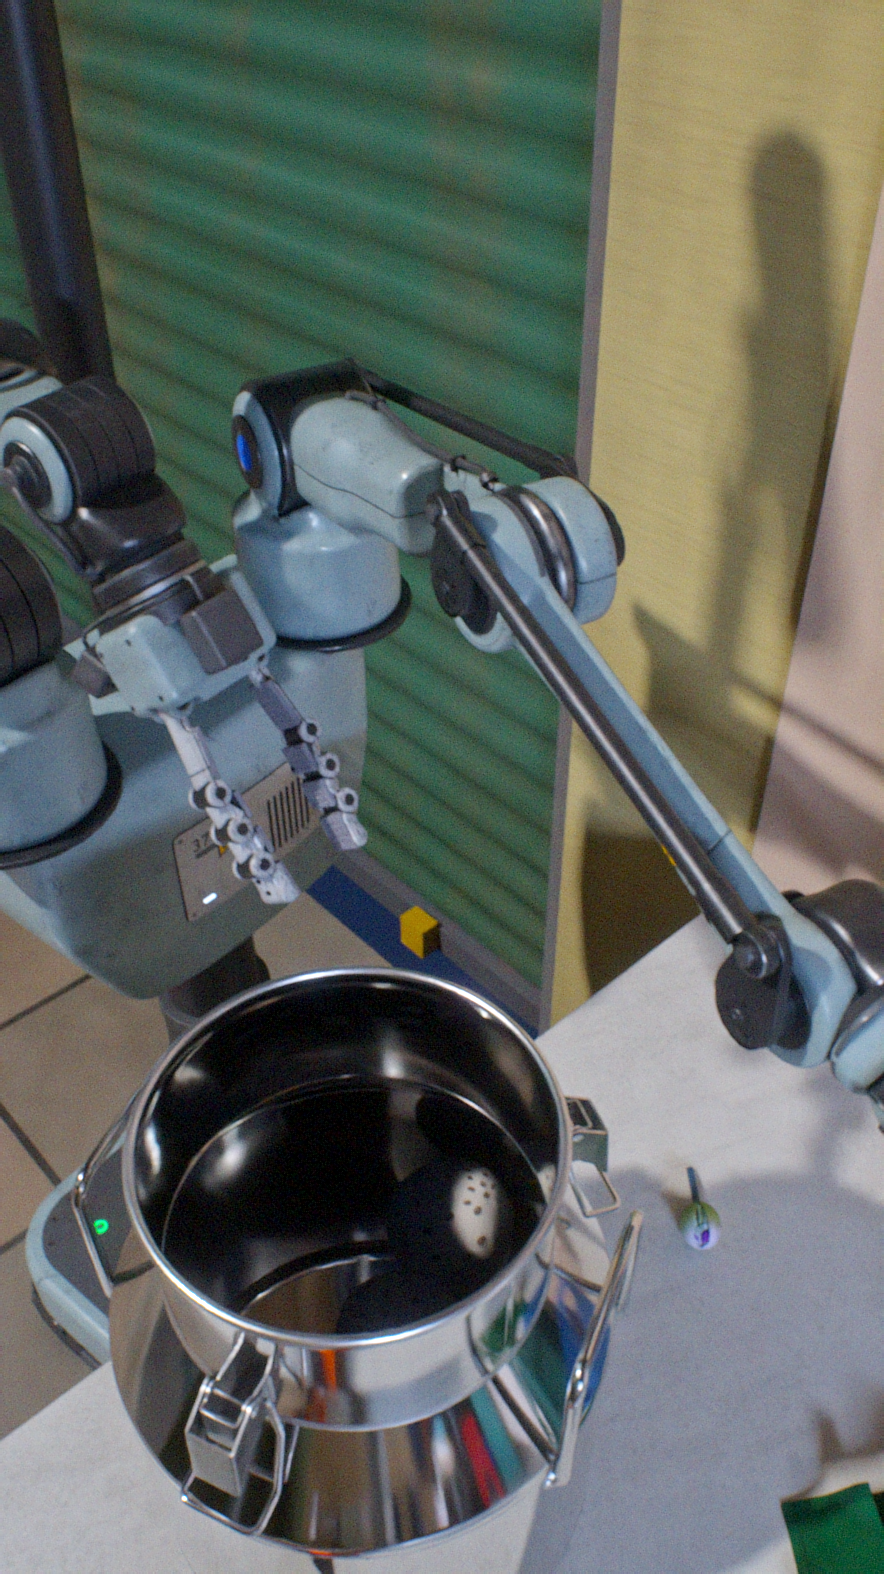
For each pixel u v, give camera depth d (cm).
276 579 112.7
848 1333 107.0
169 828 106.8
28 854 95.1
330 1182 105.5
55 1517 96.3
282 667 113.4
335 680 118.1
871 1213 115.6
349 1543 72.1
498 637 81.9
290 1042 86.0
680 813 72.1
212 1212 99.0
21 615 87.6
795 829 144.5
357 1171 105.1
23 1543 94.8
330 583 112.4
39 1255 169.4
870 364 111.6
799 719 136.7
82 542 69.0
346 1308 92.7
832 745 134.8
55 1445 100.5
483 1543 76.3
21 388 71.0
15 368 71.9
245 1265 106.7
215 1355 70.7
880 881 138.2
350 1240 111.8
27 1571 93.3
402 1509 72.1
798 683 134.5
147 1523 96.0
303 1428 71.6
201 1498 74.1
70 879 103.4
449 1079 87.7
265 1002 82.5
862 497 118.4
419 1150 102.7
